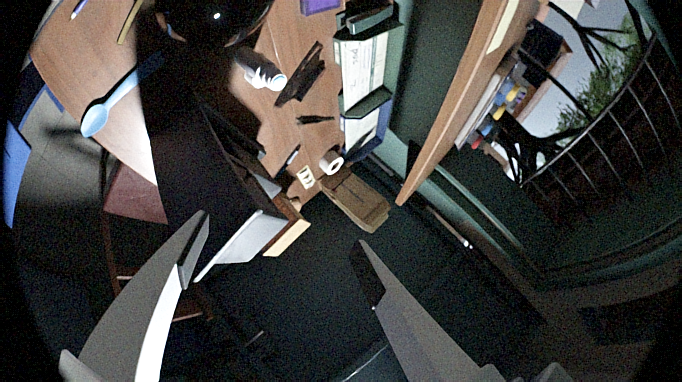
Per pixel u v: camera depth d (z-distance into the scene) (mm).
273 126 424
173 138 207
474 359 624
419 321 57
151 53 151
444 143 452
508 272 703
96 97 113
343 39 351
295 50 325
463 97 270
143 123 200
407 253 865
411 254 863
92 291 641
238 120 345
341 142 692
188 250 51
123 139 182
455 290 786
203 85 247
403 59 507
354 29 320
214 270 758
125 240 876
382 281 74
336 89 486
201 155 186
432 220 897
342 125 598
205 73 237
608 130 1136
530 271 551
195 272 151
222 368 1657
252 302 743
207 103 265
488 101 400
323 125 555
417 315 60
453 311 743
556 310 512
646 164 476
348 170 768
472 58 212
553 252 510
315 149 608
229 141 312
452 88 270
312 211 941
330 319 733
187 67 208
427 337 51
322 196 975
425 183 832
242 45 249
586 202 1363
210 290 734
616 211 269
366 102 570
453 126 384
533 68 1416
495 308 733
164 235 1191
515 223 587
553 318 545
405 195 617
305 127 506
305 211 939
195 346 990
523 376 815
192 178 181
